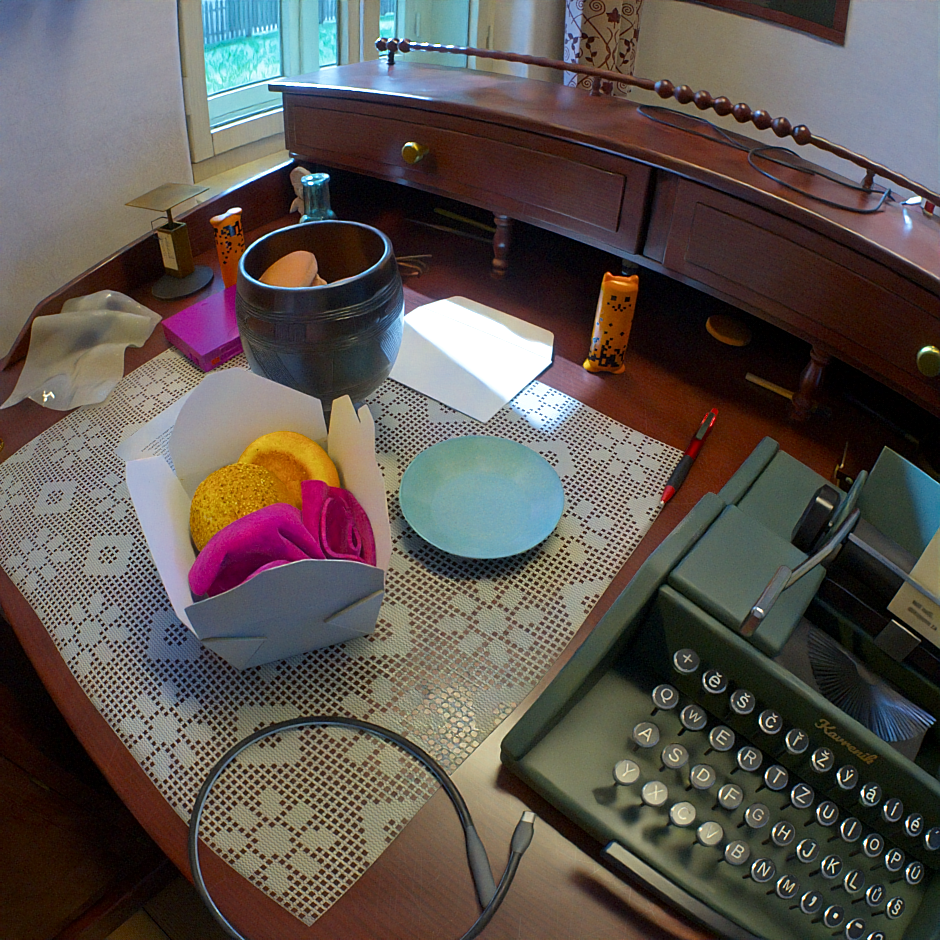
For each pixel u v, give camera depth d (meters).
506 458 0.495
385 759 0.337
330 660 0.381
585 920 0.270
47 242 0.669
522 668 0.384
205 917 0.791
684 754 0.280
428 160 0.651
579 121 0.541
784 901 0.244
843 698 0.302
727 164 0.486
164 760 0.319
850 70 1.212
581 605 0.418
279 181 0.808
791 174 0.501
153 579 0.413
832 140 1.394
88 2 0.493
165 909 0.785
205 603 0.292
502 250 0.695
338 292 0.394
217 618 0.307
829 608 0.329
